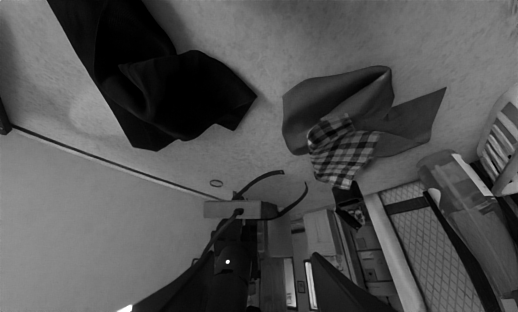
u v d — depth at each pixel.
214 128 0.193
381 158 0.237
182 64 0.116
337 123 0.163
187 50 0.123
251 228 0.268
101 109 0.170
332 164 0.231
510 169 0.141
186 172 0.282
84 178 0.861
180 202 1.201
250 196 0.368
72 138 0.212
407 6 0.095
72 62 0.128
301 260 4.655
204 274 0.065
